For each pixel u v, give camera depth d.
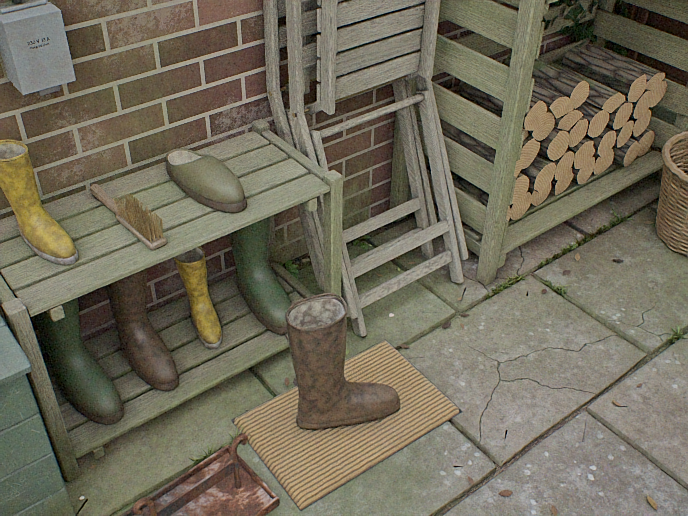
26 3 1.541
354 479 1.826
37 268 1.607
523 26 1.872
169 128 1.921
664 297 2.344
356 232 2.260
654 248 2.535
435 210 2.506
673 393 2.048
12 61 1.519
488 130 2.170
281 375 2.075
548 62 2.753
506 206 2.211
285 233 2.381
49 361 2.013
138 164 1.918
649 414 1.991
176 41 1.811
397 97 2.272
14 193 1.577
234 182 1.757
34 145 1.722
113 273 1.597
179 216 1.757
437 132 2.211
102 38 1.694
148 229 1.632
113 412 1.837
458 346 2.172
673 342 2.196
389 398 1.929
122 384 1.954
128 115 1.831
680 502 1.788
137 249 1.661
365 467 1.844
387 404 1.928
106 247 1.665
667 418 1.981
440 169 2.233
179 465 1.849
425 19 1.999
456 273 2.352
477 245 2.402
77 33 1.653
